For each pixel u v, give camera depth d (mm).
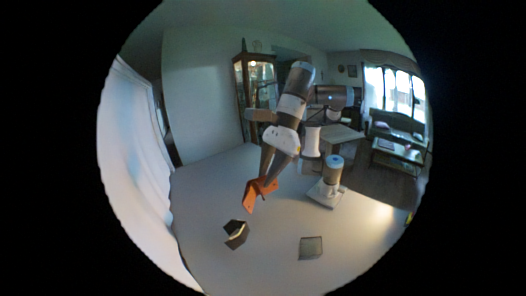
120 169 174
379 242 182
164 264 88
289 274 221
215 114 1676
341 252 250
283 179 751
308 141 541
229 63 1593
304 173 554
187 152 1525
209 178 809
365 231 288
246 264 277
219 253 315
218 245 353
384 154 1269
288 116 263
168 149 3228
